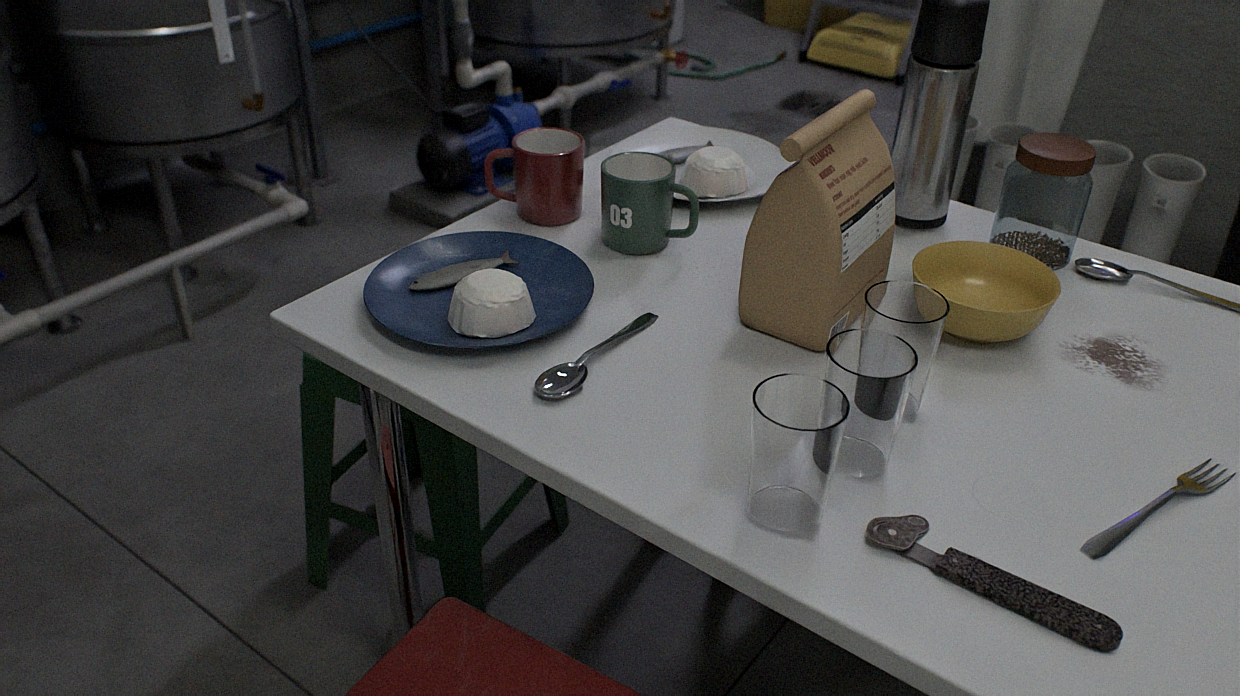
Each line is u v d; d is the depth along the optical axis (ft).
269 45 7.894
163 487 6.277
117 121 7.531
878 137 3.280
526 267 3.650
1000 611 2.410
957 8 3.537
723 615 5.551
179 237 8.146
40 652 5.239
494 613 5.524
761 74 12.713
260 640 5.336
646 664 5.270
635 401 3.050
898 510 2.687
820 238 3.060
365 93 11.698
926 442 2.924
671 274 3.677
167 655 5.242
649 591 5.680
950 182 3.917
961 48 3.605
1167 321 3.496
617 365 3.201
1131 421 3.028
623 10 10.200
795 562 2.524
